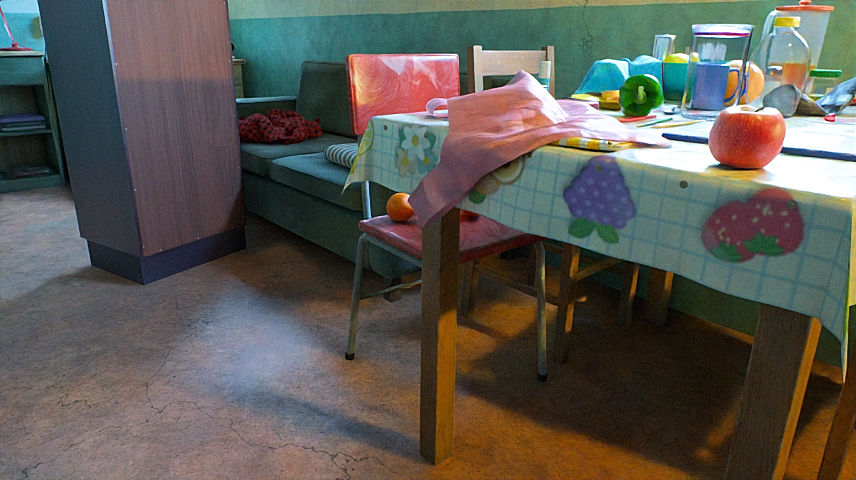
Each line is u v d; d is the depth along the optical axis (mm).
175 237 2240
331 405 1484
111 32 1898
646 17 1915
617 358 1724
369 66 1460
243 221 2514
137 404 1475
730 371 1662
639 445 1352
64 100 2136
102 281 2210
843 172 656
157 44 2039
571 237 777
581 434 1387
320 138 2874
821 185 593
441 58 1597
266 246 2603
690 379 1620
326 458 1296
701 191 640
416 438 1365
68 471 1246
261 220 2976
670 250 681
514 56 1826
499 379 1609
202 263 2388
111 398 1498
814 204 561
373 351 1744
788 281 589
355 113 1459
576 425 1420
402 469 1266
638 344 1805
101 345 1754
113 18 1895
